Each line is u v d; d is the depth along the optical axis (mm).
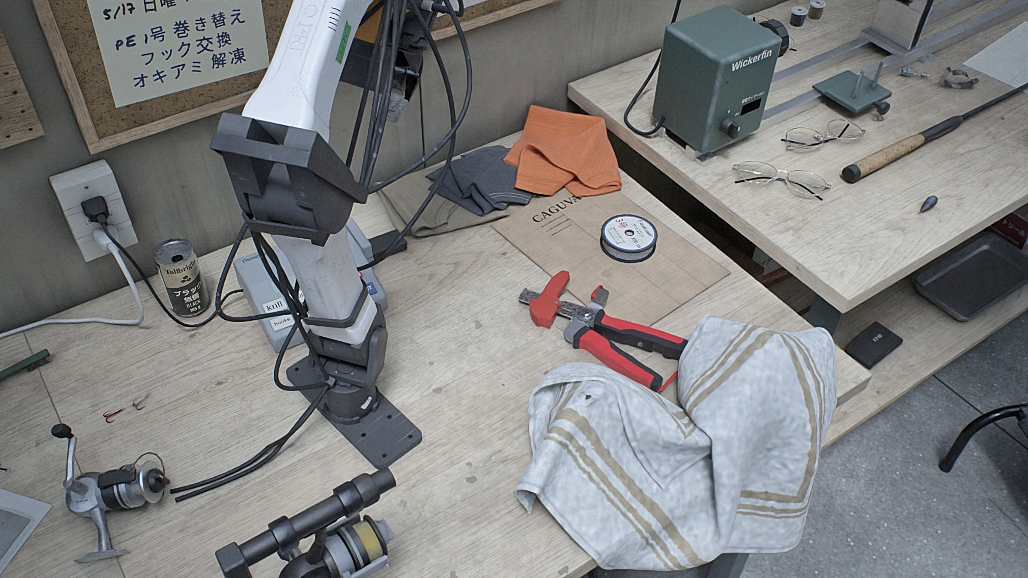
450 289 1286
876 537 1843
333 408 1098
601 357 1190
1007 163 1416
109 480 984
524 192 1418
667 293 1283
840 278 1229
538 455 967
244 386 1158
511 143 1531
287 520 797
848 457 1979
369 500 825
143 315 1183
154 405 1135
